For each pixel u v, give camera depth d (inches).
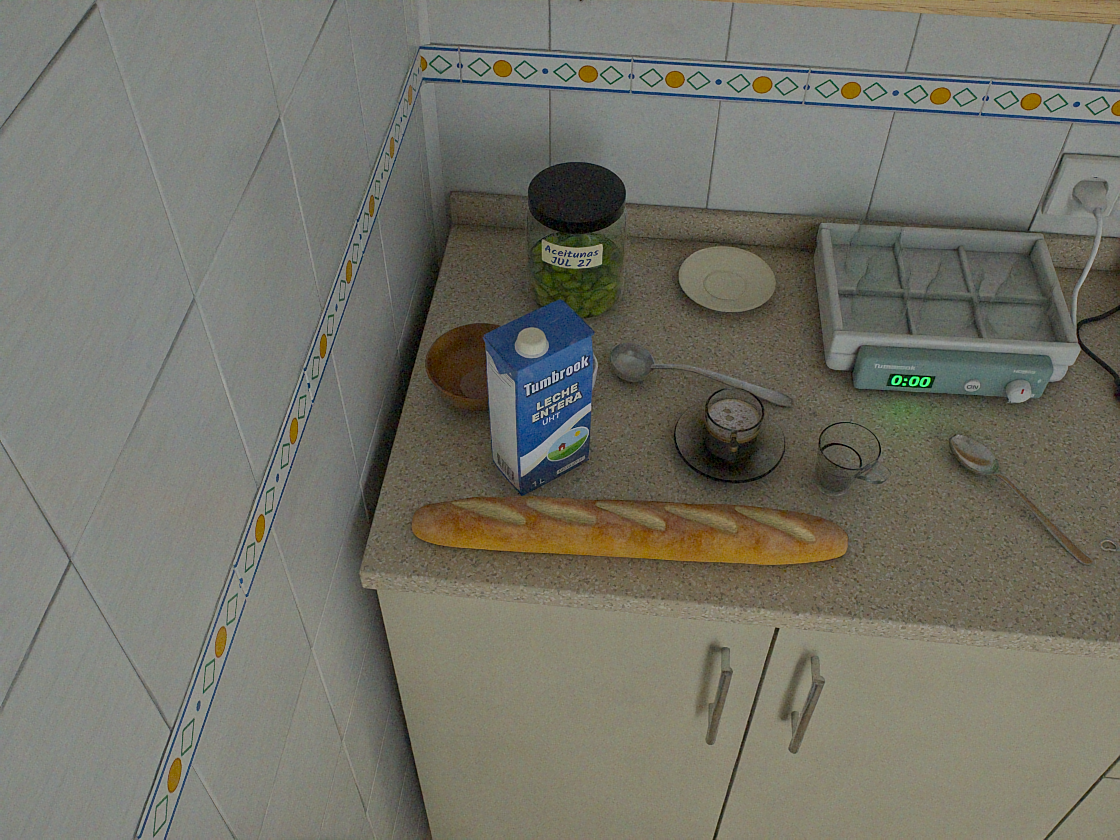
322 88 36.66
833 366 49.80
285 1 32.42
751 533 42.59
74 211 21.56
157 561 26.77
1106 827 55.51
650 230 56.18
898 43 47.79
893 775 53.67
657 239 56.53
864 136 51.42
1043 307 50.99
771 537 42.58
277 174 32.98
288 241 34.50
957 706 47.93
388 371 49.84
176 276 26.49
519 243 56.29
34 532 21.09
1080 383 50.09
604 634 46.55
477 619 46.75
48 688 22.10
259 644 34.97
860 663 46.09
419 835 69.22
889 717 49.33
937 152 51.65
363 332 44.76
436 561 43.72
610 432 48.10
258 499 33.58
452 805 62.60
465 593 43.63
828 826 59.14
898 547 44.23
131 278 24.18
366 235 43.75
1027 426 48.41
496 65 50.64
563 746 55.21
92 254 22.40
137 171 24.04
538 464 44.86
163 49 24.80
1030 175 52.05
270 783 37.35
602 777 57.52
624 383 50.00
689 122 51.87
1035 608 42.42
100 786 24.75
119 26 22.73
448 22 49.33
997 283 52.04
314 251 37.28
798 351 51.35
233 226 29.85
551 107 52.06
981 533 44.69
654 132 52.48
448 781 60.09
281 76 32.61
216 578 30.77
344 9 38.41
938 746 50.91
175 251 26.32
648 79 50.34
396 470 46.70
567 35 49.18
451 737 55.83
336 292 40.17
